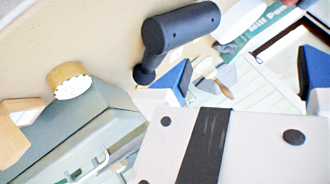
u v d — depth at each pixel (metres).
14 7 0.132
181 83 0.126
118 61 0.273
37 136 0.256
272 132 0.067
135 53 0.283
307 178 0.055
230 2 0.327
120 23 0.202
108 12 0.178
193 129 0.080
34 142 0.256
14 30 0.139
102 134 0.244
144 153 0.088
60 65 0.202
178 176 0.066
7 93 0.193
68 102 0.250
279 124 0.068
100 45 0.215
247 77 2.165
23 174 0.251
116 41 0.227
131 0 0.182
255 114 0.074
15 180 0.253
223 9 0.336
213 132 0.075
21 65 0.172
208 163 0.066
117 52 0.250
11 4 0.133
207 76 0.596
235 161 0.067
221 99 2.190
